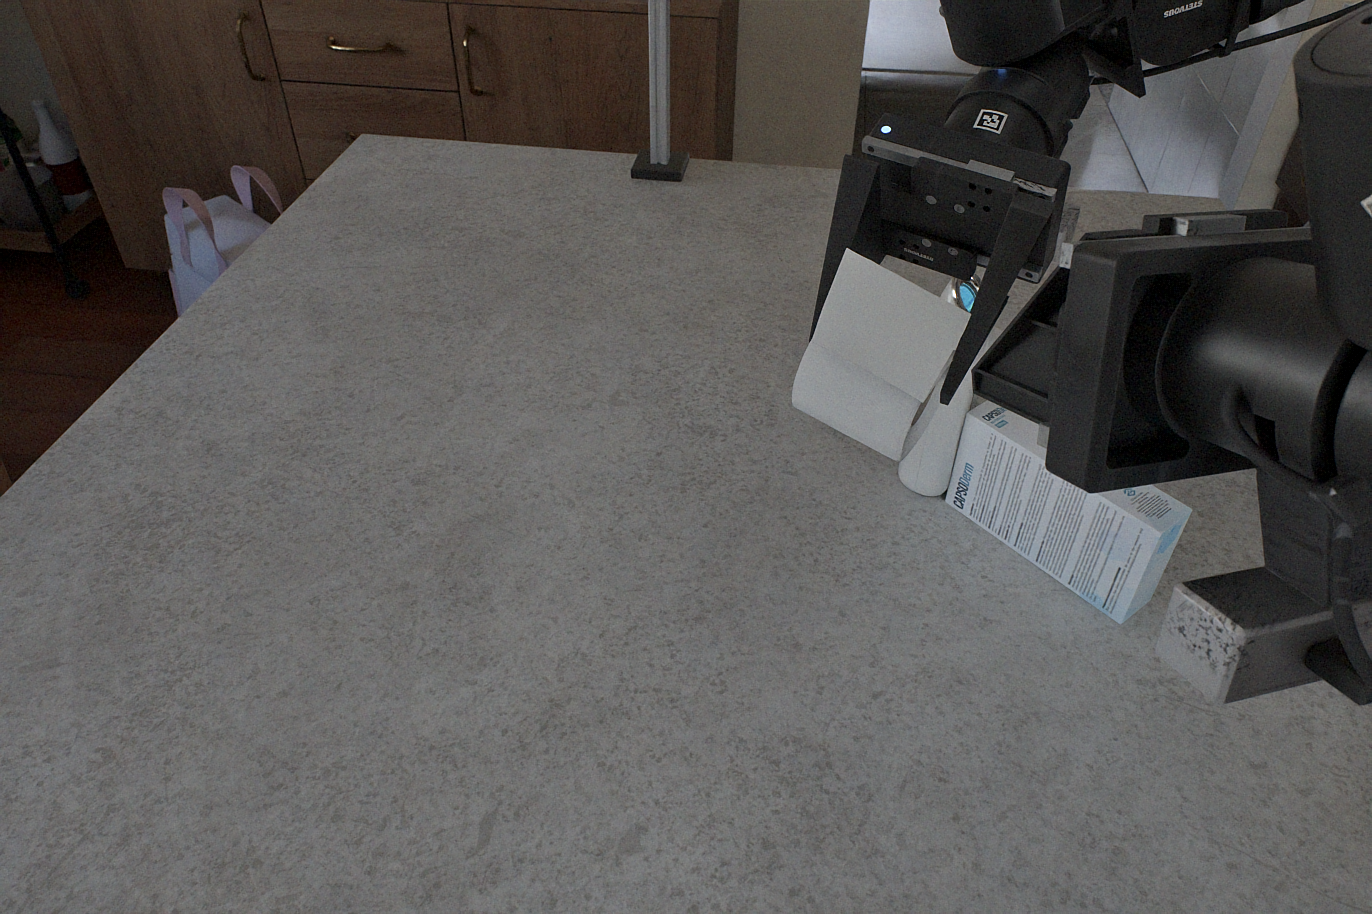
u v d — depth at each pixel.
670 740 0.588
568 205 1.109
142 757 0.575
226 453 0.780
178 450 0.782
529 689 0.615
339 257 1.014
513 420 0.816
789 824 0.549
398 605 0.665
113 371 2.394
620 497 0.748
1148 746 0.590
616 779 0.569
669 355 0.890
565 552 0.704
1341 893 0.524
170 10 2.096
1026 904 0.517
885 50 3.504
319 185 1.138
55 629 0.645
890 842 0.542
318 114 2.201
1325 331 0.245
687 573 0.690
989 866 0.532
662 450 0.790
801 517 0.734
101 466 0.766
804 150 2.536
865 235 0.525
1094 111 3.727
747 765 0.577
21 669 0.621
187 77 2.187
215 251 2.056
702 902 0.515
